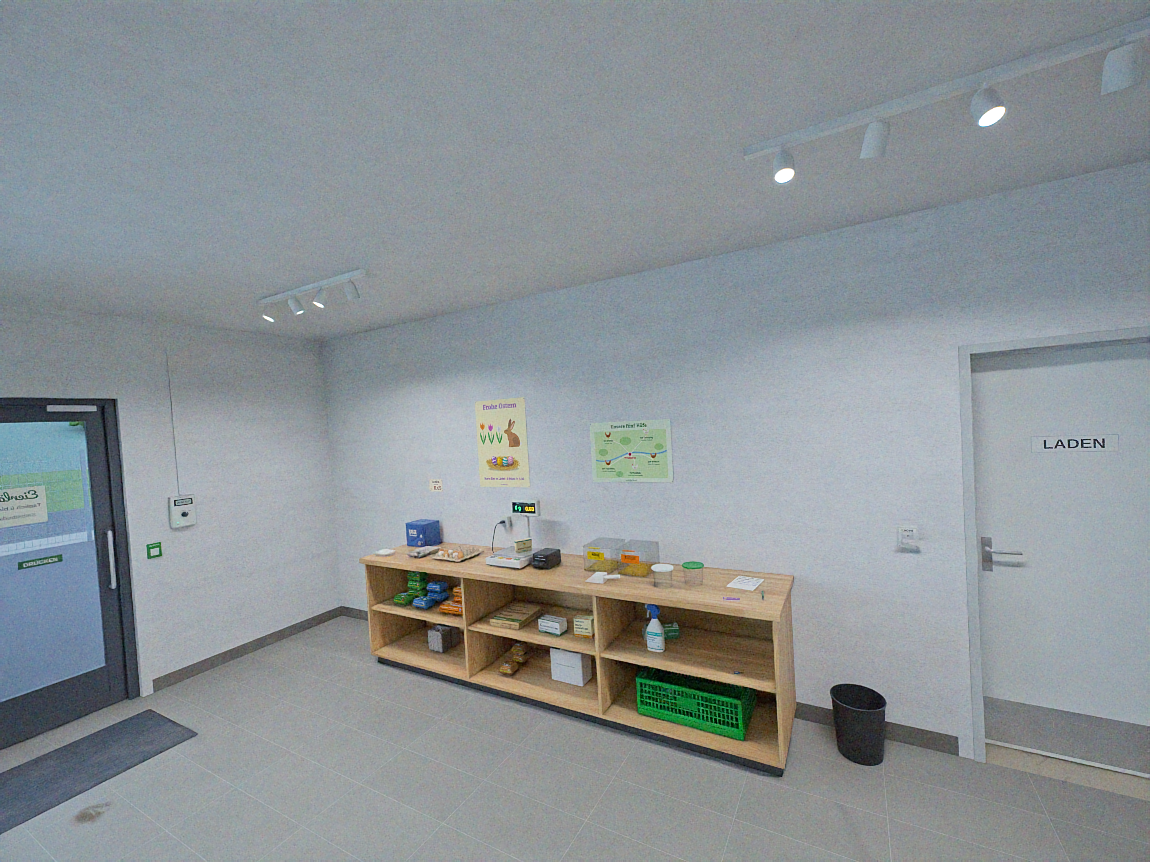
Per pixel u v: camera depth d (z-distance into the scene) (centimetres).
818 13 121.6
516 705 322.9
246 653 425.5
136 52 121.8
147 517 370.5
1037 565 248.7
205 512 402.9
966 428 245.2
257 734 309.4
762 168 196.5
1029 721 253.8
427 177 188.0
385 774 265.8
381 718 317.8
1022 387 247.5
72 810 255.4
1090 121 178.5
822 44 132.0
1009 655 256.1
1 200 189.1
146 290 305.4
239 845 226.0
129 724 328.9
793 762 256.8
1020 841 205.3
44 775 283.4
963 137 183.3
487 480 399.0
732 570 304.1
